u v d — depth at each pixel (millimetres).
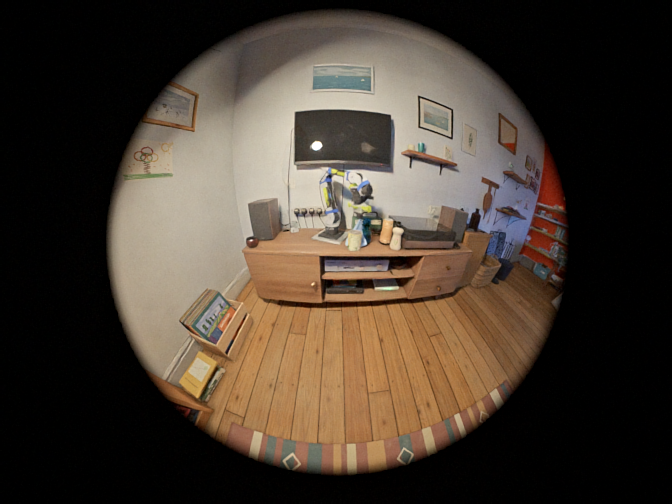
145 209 275
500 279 1110
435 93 641
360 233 760
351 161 894
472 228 922
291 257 773
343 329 871
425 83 609
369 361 644
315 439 242
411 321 888
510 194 960
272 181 1027
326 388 495
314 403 413
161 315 321
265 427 253
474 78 439
